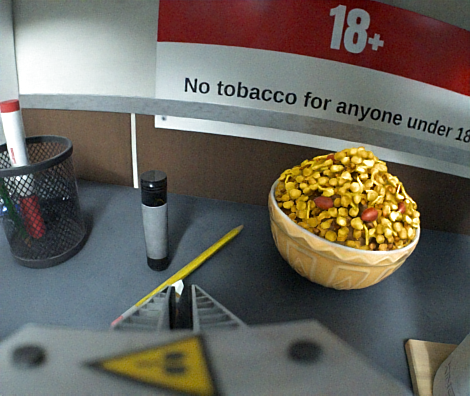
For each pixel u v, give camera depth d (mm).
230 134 325
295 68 282
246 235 307
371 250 195
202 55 285
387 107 288
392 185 217
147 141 340
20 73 312
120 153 351
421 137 298
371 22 249
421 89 273
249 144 329
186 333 56
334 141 315
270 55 279
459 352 141
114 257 253
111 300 209
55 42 291
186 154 343
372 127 301
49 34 286
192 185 362
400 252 193
